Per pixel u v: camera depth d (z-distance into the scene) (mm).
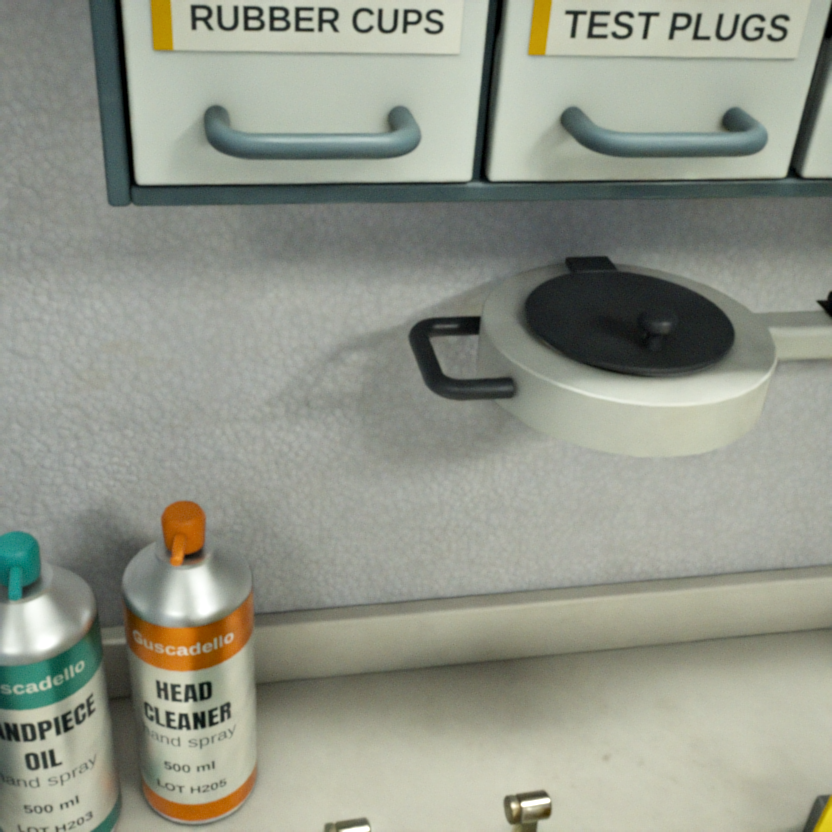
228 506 644
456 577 710
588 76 381
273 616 689
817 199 605
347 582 695
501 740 681
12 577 495
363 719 688
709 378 497
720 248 611
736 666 748
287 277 570
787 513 736
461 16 361
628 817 640
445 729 686
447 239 576
